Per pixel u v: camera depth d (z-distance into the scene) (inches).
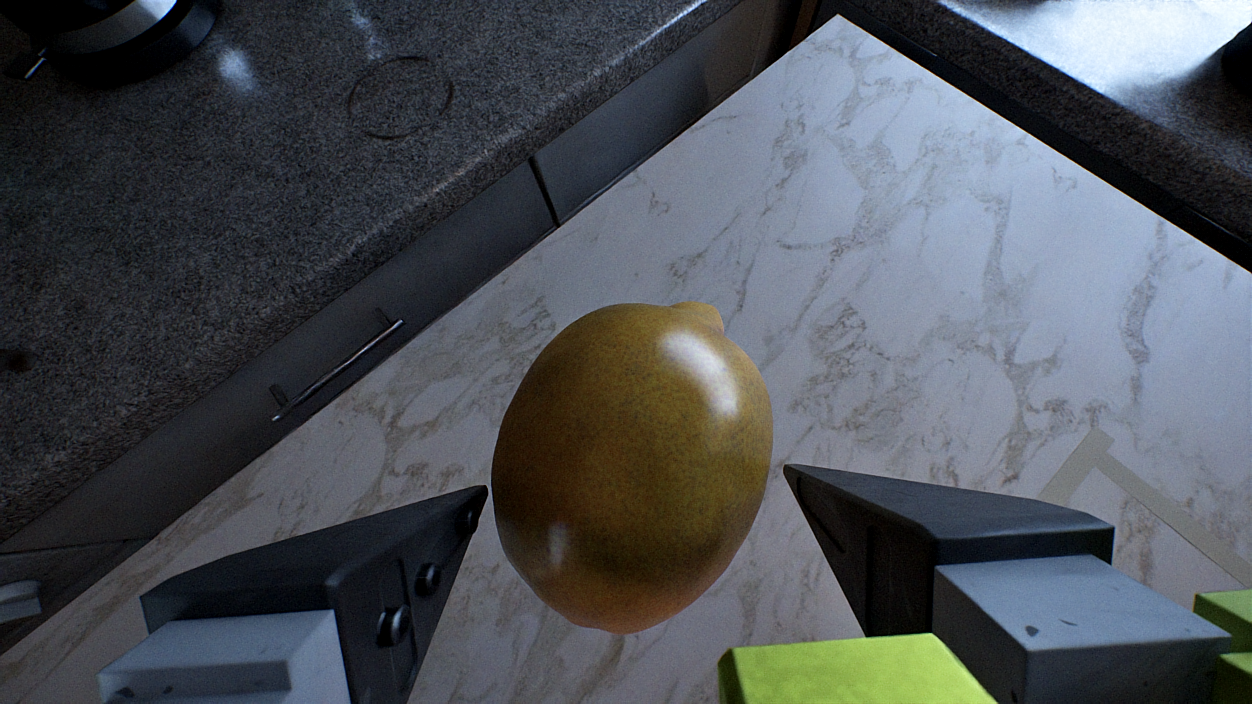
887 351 10.69
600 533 3.45
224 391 15.99
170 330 13.88
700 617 9.10
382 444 10.59
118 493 15.99
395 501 10.16
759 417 4.08
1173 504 9.32
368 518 3.47
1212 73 14.99
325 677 2.19
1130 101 14.80
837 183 12.29
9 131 17.02
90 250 15.02
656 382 3.68
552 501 3.53
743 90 13.53
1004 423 10.02
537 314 11.48
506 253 21.70
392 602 2.83
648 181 12.63
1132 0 16.23
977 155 12.35
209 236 14.95
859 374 10.55
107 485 15.42
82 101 17.34
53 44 16.29
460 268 20.13
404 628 2.71
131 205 15.55
